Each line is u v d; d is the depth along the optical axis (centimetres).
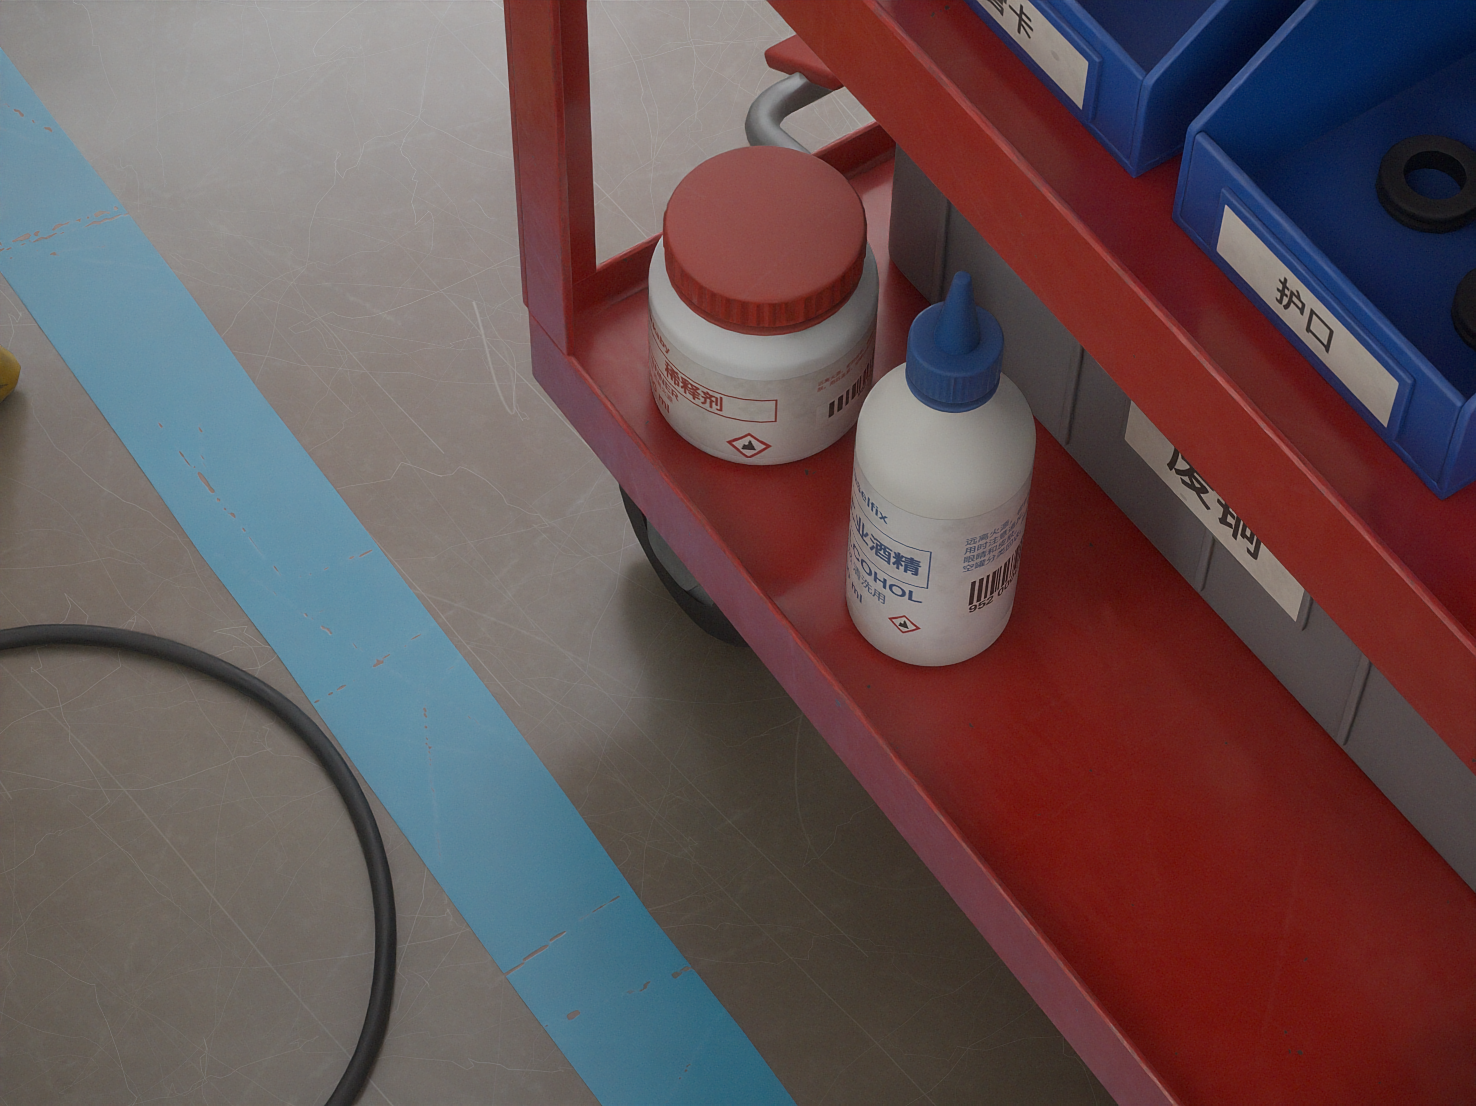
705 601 138.3
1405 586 80.7
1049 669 120.2
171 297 149.9
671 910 134.0
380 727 138.3
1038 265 88.9
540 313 124.9
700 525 121.1
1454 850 114.8
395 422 146.5
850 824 136.2
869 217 131.0
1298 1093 111.6
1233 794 117.6
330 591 141.8
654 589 142.1
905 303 128.8
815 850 135.5
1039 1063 130.7
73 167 153.8
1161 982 113.7
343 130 155.2
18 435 145.9
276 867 134.8
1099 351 88.3
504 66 157.3
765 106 139.6
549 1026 131.2
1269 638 118.5
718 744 138.1
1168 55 86.3
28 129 154.9
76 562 142.5
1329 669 115.9
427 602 141.6
